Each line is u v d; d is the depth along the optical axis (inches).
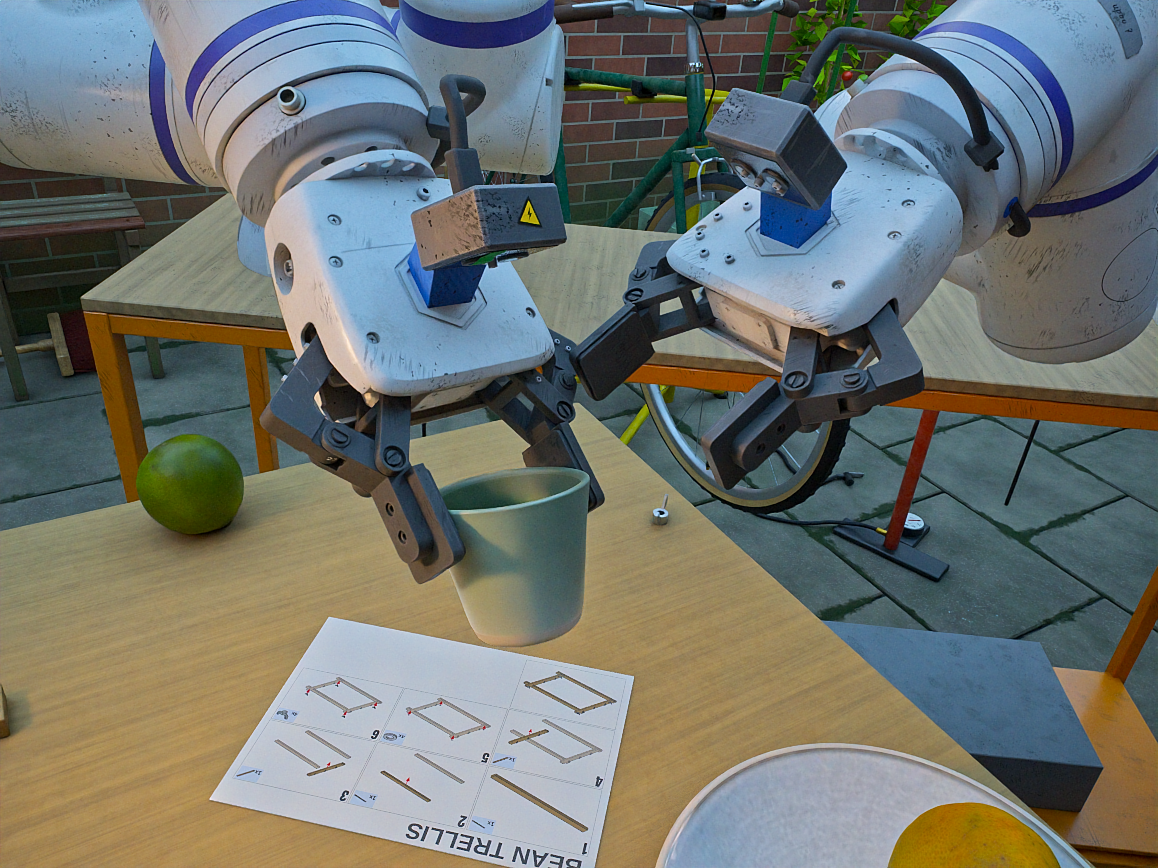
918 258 15.27
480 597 14.35
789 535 85.09
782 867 18.43
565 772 20.78
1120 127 17.63
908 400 37.99
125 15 20.15
